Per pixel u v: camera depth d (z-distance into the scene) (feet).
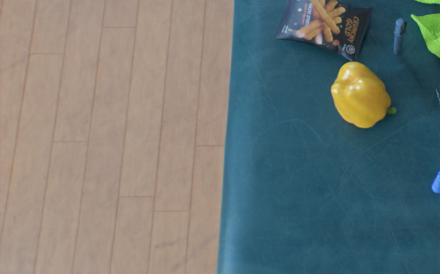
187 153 6.084
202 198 5.980
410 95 4.519
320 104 4.496
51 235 5.887
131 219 5.928
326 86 4.528
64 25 6.392
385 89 4.417
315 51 4.590
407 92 4.524
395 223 4.304
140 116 6.169
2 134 6.115
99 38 6.361
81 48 6.334
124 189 5.995
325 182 4.366
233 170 4.410
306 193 4.345
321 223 4.300
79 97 6.210
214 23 6.412
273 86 4.526
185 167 6.051
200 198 5.980
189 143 6.108
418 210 4.321
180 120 6.162
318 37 4.490
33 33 6.368
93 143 6.100
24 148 6.083
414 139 4.441
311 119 4.469
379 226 4.301
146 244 5.873
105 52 6.326
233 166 4.417
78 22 6.401
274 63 4.567
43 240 5.876
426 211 4.320
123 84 6.246
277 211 4.313
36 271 5.809
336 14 4.531
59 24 6.394
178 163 6.059
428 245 4.269
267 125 4.458
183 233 5.900
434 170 4.390
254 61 4.575
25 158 6.060
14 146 6.087
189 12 6.439
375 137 4.442
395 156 4.411
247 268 4.221
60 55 6.314
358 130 4.453
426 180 4.372
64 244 5.868
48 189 5.990
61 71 6.273
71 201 5.964
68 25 6.392
